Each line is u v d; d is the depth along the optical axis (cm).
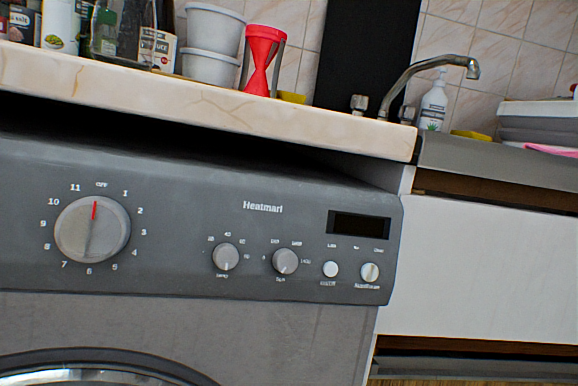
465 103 113.9
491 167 48.0
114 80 36.6
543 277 57.0
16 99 77.2
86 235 32.4
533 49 115.9
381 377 53.6
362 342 46.0
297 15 97.0
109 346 38.4
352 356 46.0
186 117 38.8
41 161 33.5
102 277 35.3
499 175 48.6
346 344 45.4
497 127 118.3
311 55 99.8
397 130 45.0
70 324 37.1
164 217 36.3
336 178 49.2
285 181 40.6
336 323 44.5
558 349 64.9
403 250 50.2
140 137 53.3
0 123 41.3
